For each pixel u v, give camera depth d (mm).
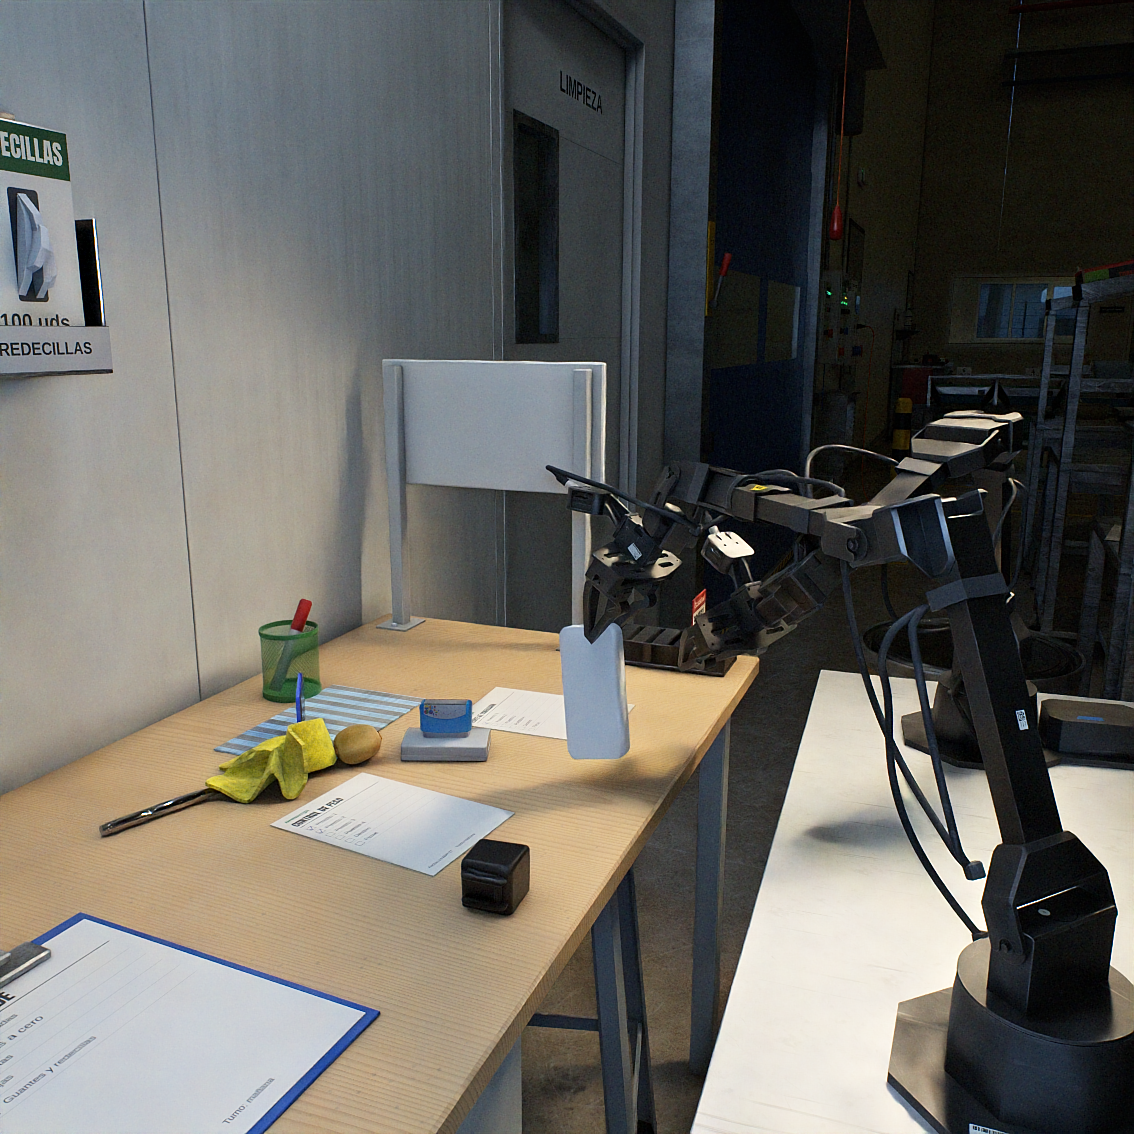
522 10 2304
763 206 4394
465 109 1996
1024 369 9336
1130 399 8431
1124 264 3601
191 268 1346
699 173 3253
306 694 1418
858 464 9603
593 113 2757
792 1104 725
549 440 1627
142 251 1266
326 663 1579
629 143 2996
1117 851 1082
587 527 1616
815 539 1149
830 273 6161
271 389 1520
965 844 1095
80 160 1168
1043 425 5396
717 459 3938
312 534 1648
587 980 2026
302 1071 703
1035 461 5447
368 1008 771
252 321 1468
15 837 1033
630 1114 1264
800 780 1250
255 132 1439
